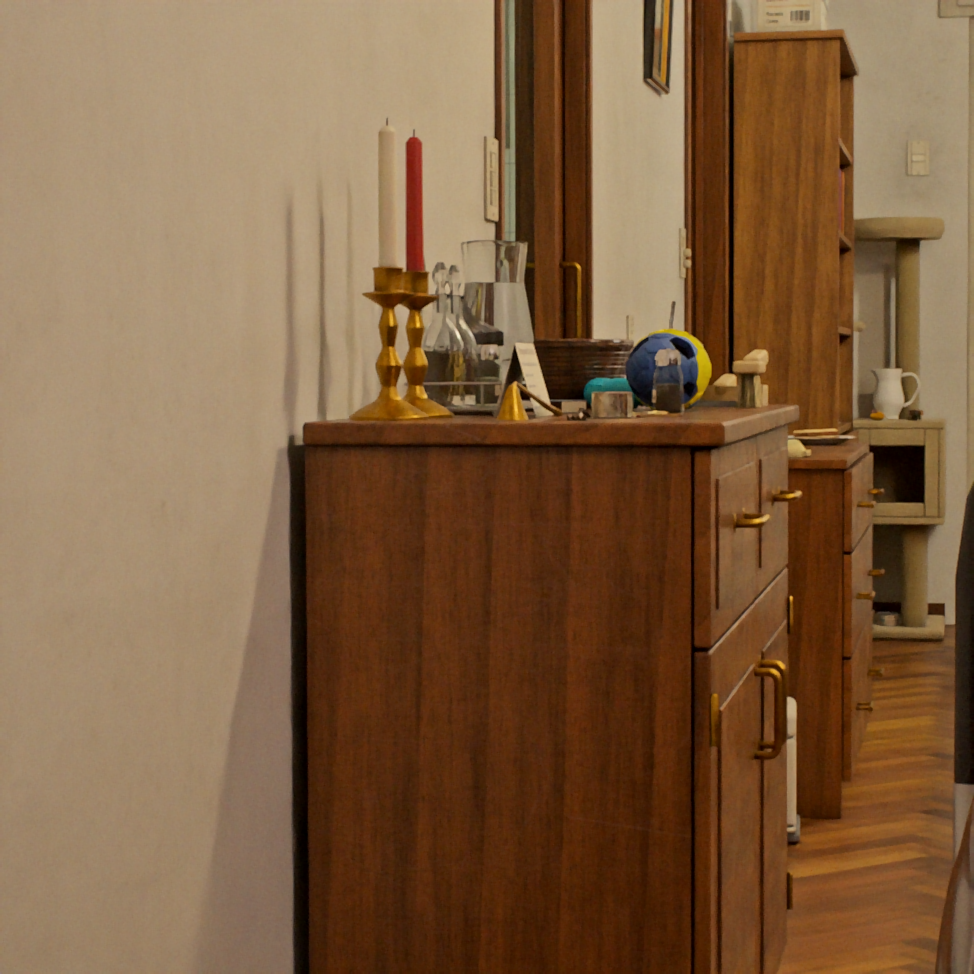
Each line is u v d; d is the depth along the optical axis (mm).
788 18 6734
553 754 2361
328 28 2552
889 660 7128
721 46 6559
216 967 2190
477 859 2383
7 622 1710
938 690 6467
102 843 1900
